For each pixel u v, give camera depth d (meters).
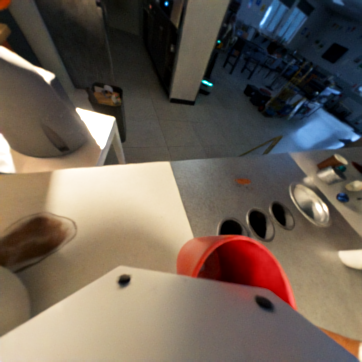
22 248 0.181
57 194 0.229
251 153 2.232
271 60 7.353
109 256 0.206
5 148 0.364
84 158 0.420
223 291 0.051
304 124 4.084
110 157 1.352
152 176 0.308
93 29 1.337
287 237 0.335
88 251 0.201
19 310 0.132
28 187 0.221
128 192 0.270
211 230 0.281
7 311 0.120
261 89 3.860
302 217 0.393
